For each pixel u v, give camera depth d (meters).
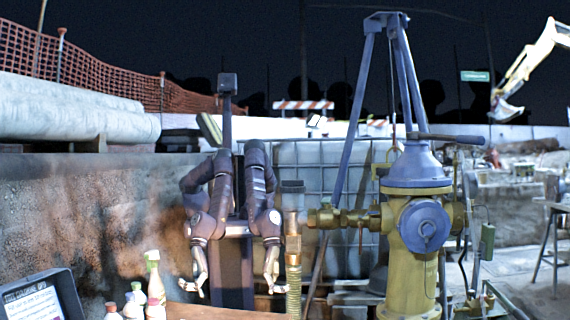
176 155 2.967
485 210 4.334
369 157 2.385
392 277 1.293
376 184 2.377
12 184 1.264
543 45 6.343
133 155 2.327
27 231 1.301
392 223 1.283
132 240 2.175
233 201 2.015
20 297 0.685
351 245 2.384
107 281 1.767
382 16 1.932
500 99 6.747
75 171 1.706
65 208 1.597
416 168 1.231
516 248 4.078
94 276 1.668
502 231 4.256
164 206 2.685
